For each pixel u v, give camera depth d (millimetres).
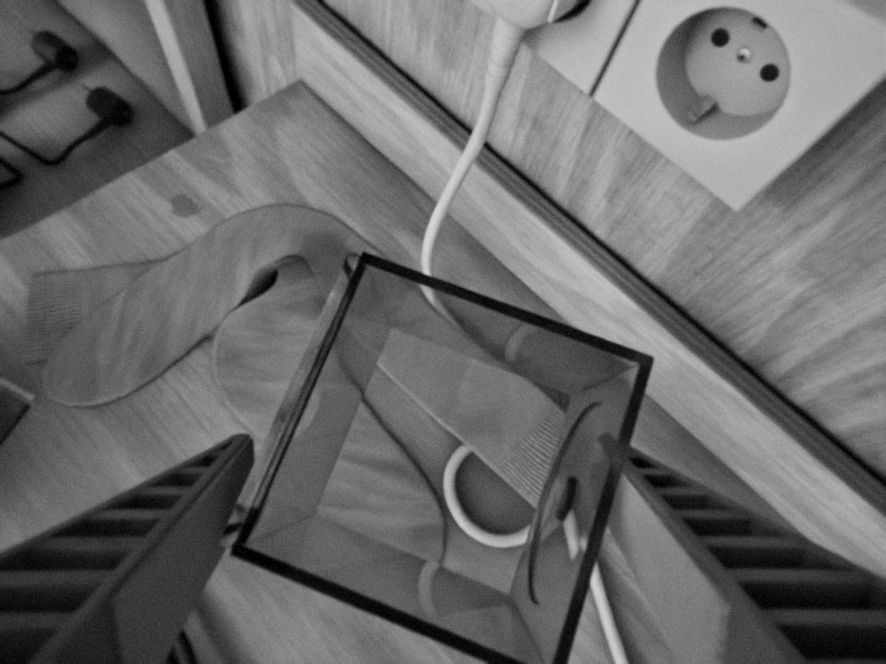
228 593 271
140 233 343
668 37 174
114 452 290
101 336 309
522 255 347
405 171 385
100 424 295
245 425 303
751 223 245
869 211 208
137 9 560
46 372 299
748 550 100
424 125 335
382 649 270
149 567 94
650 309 300
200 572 115
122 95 702
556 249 319
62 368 301
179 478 126
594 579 291
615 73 193
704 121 191
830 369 263
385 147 384
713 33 180
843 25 141
